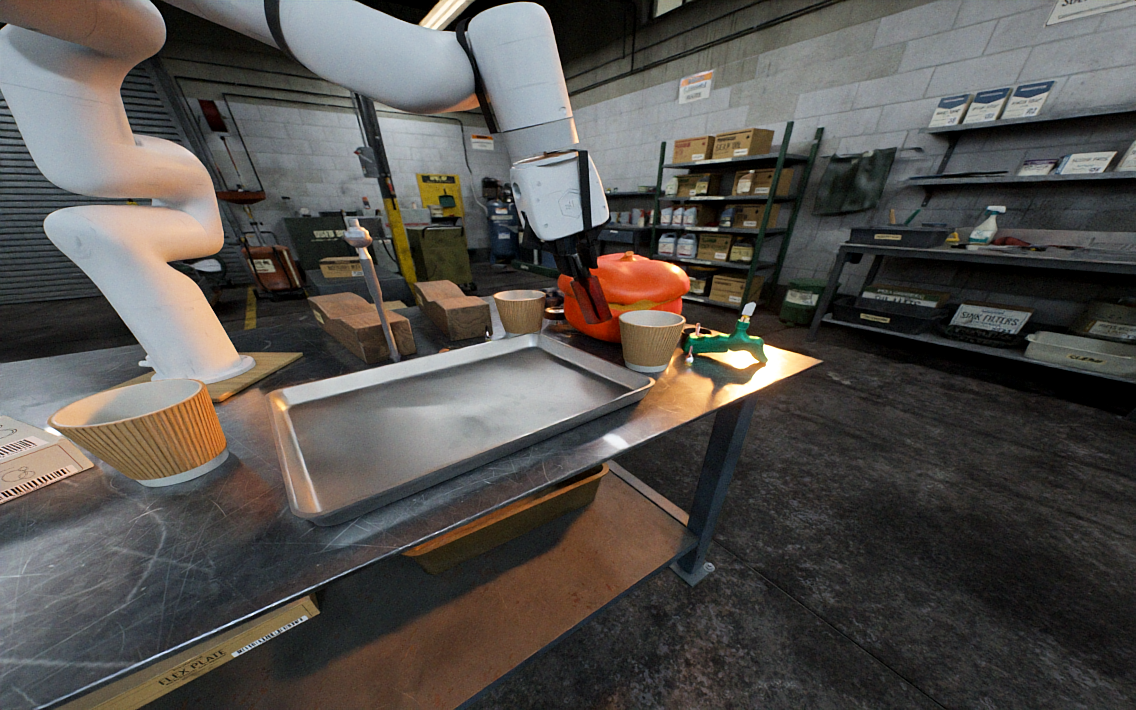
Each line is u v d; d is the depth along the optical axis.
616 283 0.651
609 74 4.229
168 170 0.494
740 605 0.979
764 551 1.130
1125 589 1.012
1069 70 1.993
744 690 0.808
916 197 2.619
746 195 3.111
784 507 1.292
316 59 0.324
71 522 0.341
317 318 0.852
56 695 0.220
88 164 0.431
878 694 0.800
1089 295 2.191
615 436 0.461
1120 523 1.219
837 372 2.314
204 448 0.391
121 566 0.299
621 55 4.029
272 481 0.390
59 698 0.219
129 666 0.234
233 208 4.750
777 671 0.840
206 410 0.388
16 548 0.315
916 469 1.471
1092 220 2.098
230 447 0.445
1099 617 0.945
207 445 0.394
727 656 0.869
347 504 0.320
